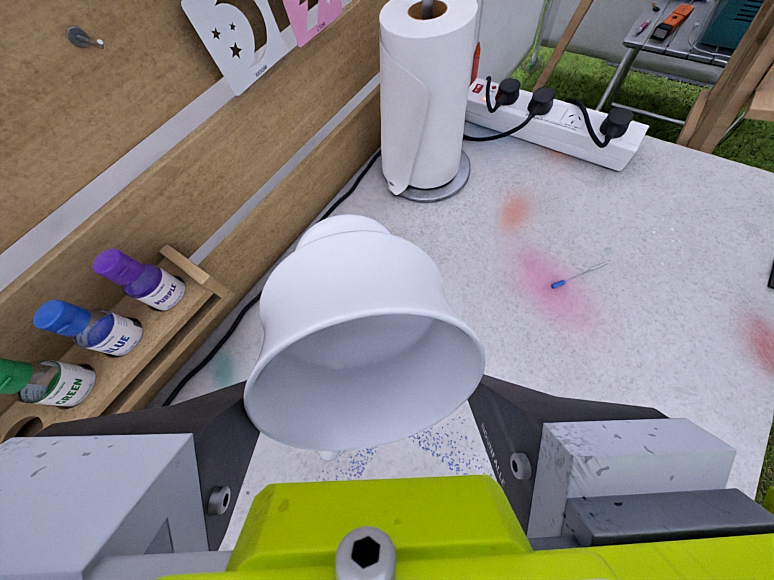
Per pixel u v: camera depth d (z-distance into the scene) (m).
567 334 0.405
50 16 0.202
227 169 0.359
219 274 0.422
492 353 0.405
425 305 0.086
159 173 0.302
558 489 0.067
